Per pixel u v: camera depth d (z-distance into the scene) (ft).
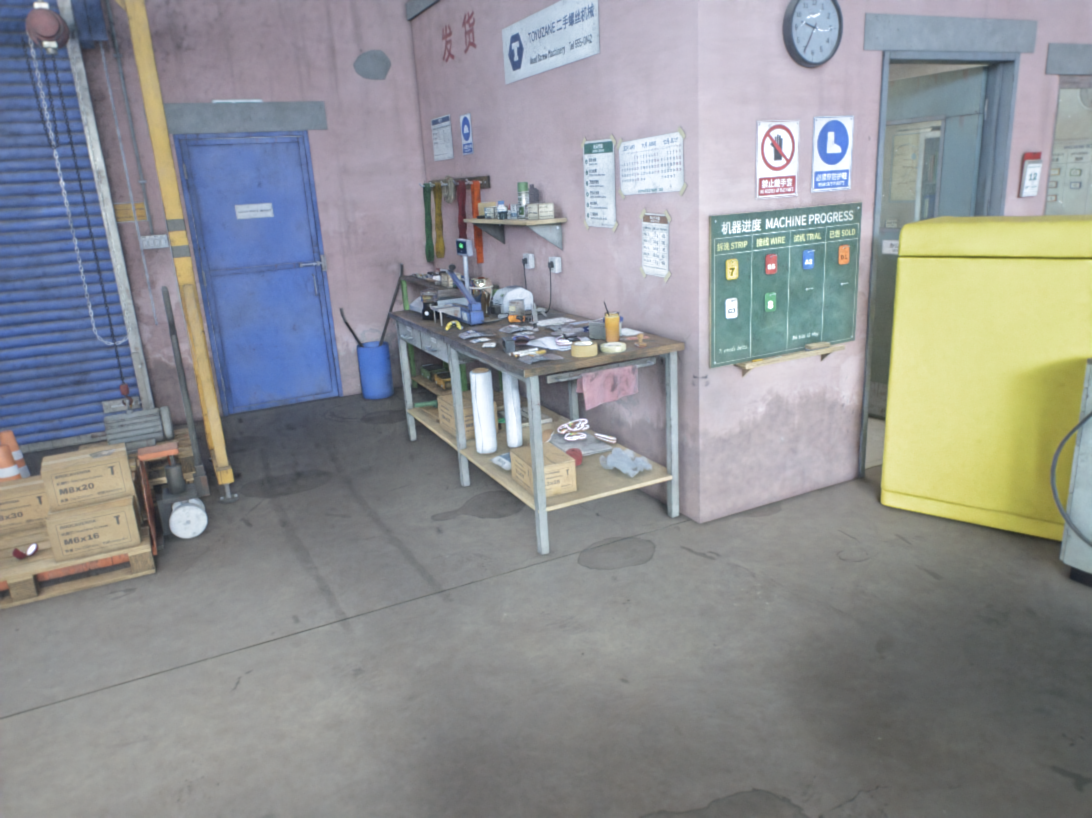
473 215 17.153
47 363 17.405
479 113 16.643
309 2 18.318
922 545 10.836
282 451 16.584
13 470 13.033
